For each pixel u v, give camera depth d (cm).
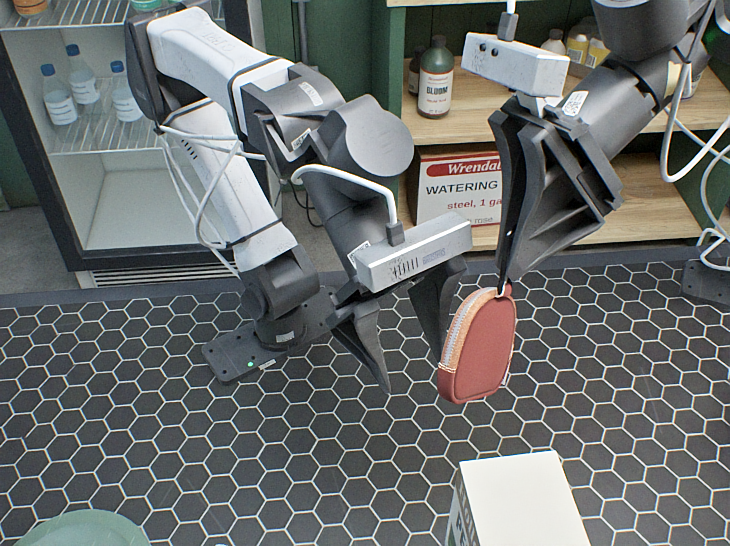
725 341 94.1
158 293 101.2
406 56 218.2
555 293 100.3
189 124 79.6
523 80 45.2
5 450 83.4
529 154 49.9
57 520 63.3
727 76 202.5
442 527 76.6
